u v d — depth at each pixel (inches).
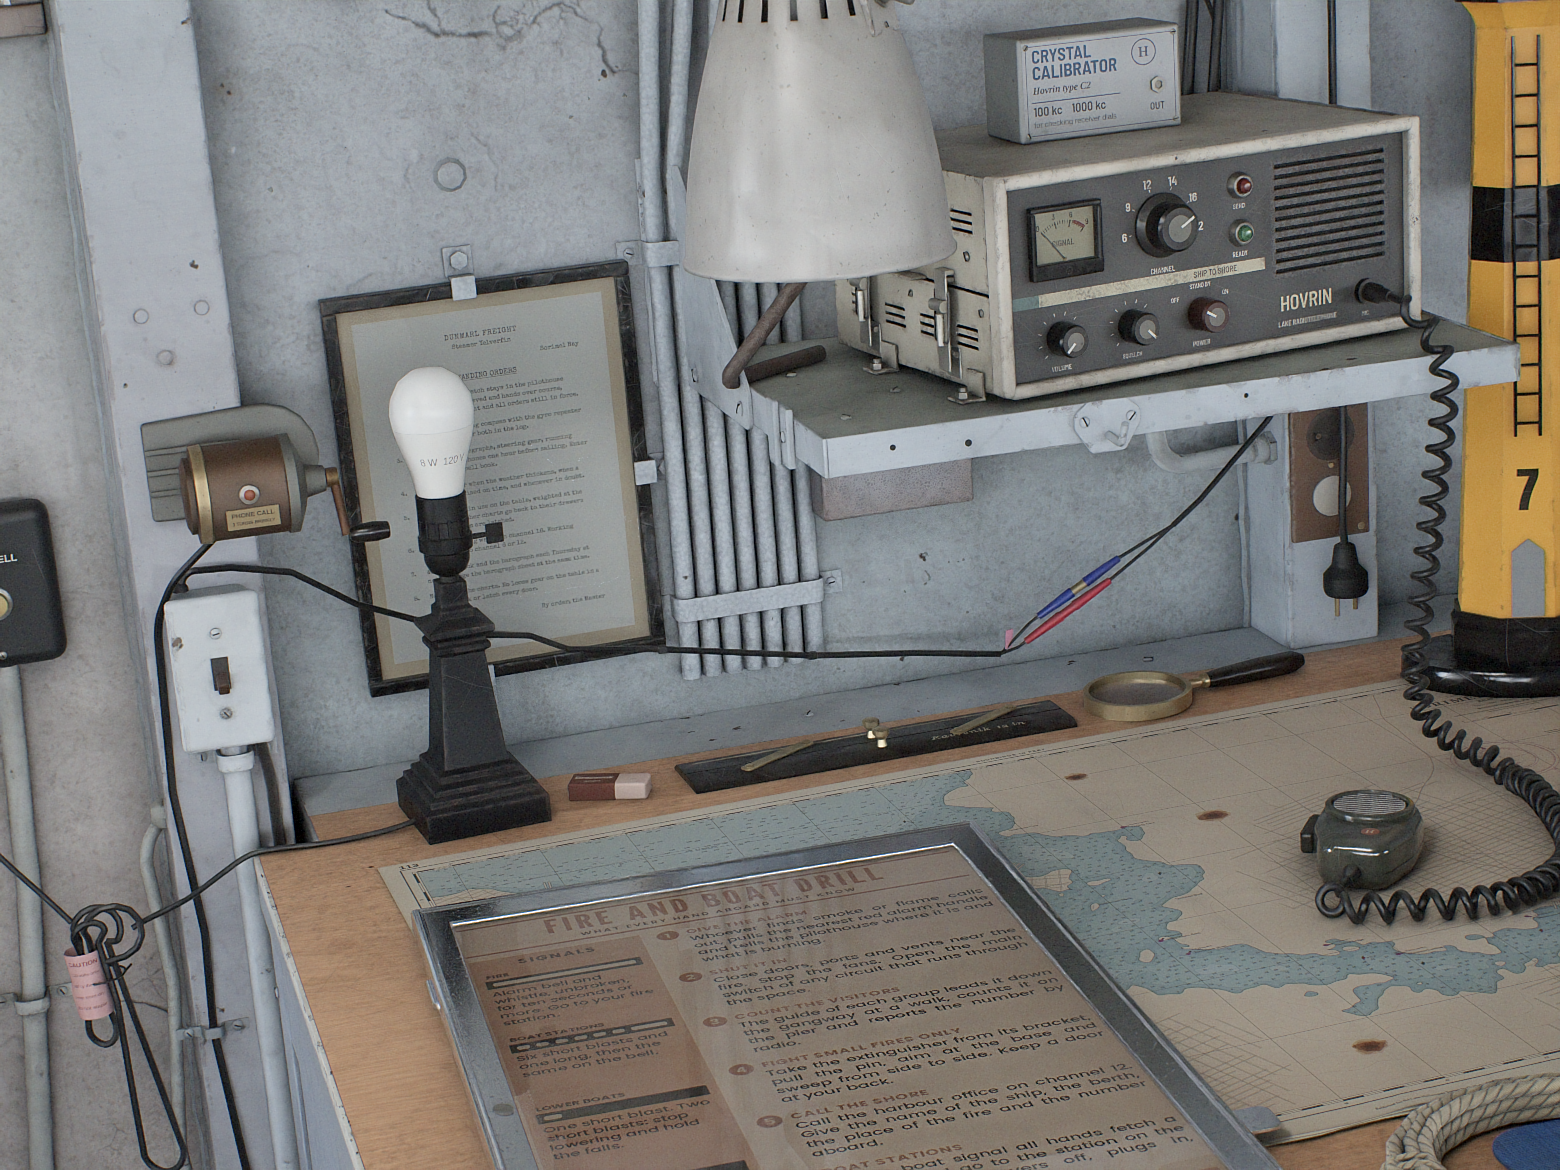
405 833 84.41
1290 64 89.41
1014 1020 68.87
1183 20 91.44
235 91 83.94
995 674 94.45
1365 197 82.40
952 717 90.01
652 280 88.16
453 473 82.09
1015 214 77.50
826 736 89.86
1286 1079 65.42
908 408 79.20
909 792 84.37
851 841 79.49
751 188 68.60
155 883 86.41
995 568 94.40
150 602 83.01
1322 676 91.99
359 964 75.56
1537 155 84.35
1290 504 93.16
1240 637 96.34
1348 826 75.64
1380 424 96.97
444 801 83.41
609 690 91.76
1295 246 81.91
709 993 71.61
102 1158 91.01
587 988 72.10
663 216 87.76
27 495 85.20
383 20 84.60
